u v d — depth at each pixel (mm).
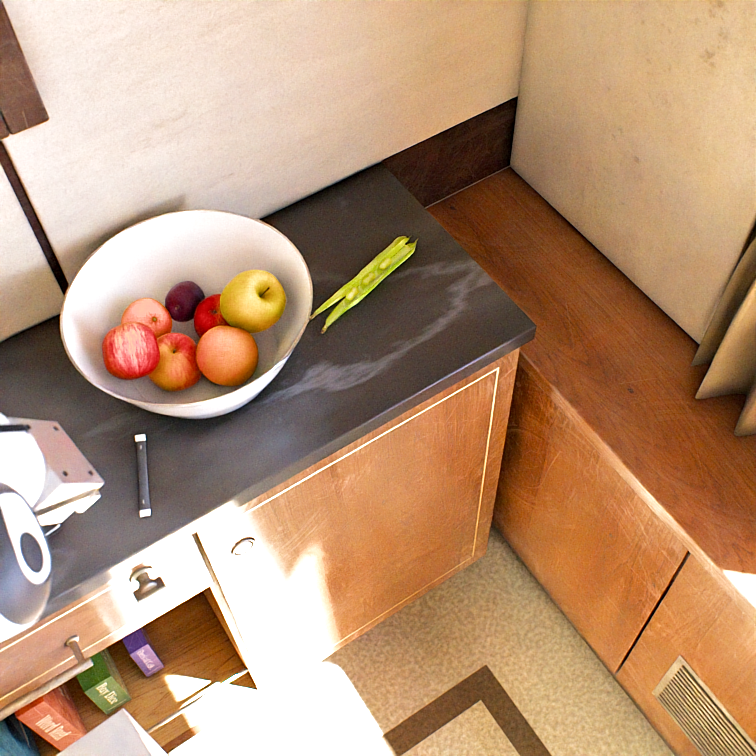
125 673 1702
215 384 1167
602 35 1223
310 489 1208
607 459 1297
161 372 1114
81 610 1097
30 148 1038
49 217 1119
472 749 1734
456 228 1514
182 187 1203
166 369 1112
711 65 1085
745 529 1204
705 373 1342
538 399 1426
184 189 1207
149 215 1205
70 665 1179
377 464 1268
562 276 1451
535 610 1880
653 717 1637
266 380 1066
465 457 1424
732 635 1253
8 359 1208
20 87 943
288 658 1613
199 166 1194
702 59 1093
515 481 1670
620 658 1639
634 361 1357
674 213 1268
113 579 1088
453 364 1184
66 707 1572
